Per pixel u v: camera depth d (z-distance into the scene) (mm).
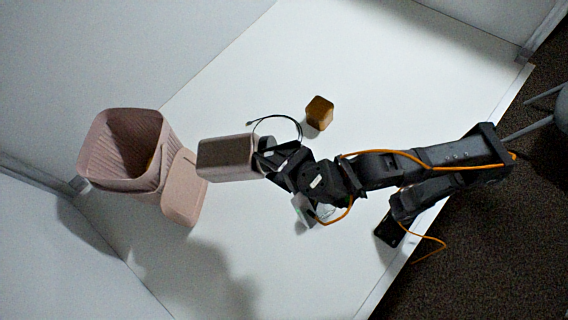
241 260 961
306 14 1373
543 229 1727
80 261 768
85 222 1032
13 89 813
